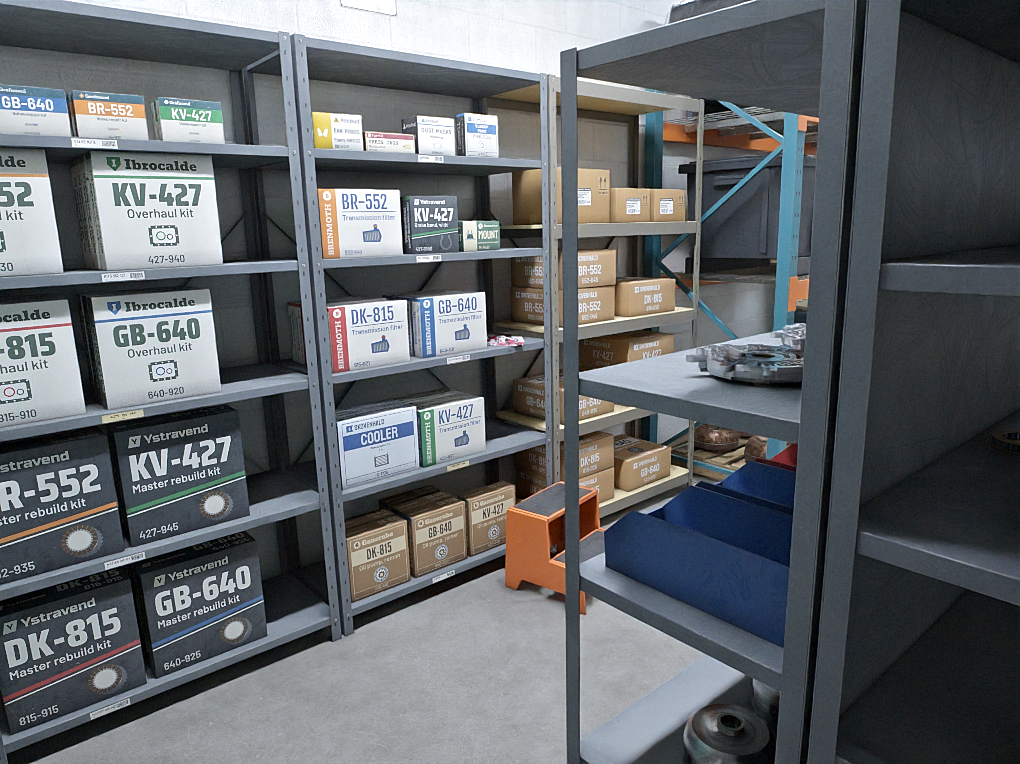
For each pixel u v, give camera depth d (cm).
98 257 203.1
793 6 80.0
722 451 428.1
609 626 265.5
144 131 198.1
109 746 207.8
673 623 109.4
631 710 145.2
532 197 313.2
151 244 203.1
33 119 180.7
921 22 82.7
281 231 271.3
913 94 84.1
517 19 328.9
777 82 118.4
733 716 128.2
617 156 386.4
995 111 103.4
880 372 89.7
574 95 107.2
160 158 201.3
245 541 237.8
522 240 351.5
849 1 75.0
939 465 105.6
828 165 79.7
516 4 327.3
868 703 100.9
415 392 323.5
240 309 266.1
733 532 124.9
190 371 216.2
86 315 206.1
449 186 318.6
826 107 78.8
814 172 371.0
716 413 97.1
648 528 118.0
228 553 232.8
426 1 297.0
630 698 224.5
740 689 150.8
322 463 246.1
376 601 270.1
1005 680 104.8
